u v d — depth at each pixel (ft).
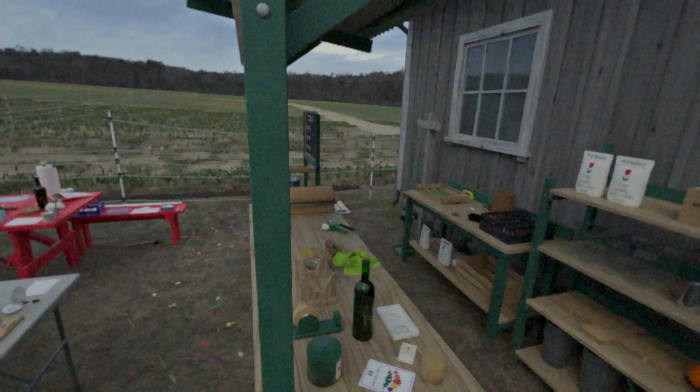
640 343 5.536
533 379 6.976
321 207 7.944
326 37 7.549
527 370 7.200
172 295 9.498
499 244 7.161
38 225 8.086
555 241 7.424
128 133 43.319
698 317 4.391
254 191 1.905
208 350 7.477
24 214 8.698
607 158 5.567
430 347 3.686
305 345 3.654
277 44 1.722
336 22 1.994
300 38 1.959
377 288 4.825
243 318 8.606
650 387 4.778
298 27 1.939
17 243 8.385
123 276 10.406
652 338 5.815
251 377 6.791
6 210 8.942
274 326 2.203
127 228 14.154
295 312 3.728
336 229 6.927
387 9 6.010
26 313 4.826
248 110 1.772
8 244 12.315
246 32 1.664
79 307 8.828
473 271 8.575
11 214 8.677
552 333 6.627
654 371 5.076
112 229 13.997
